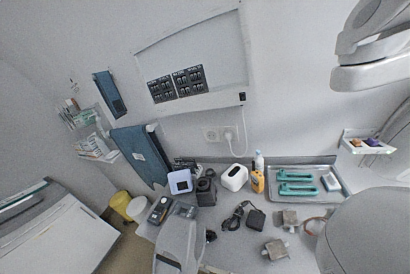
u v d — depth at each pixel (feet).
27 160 2.981
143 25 1.344
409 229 0.221
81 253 2.755
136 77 1.808
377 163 1.186
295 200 1.294
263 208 1.342
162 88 1.596
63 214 2.536
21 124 2.930
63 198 2.576
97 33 1.561
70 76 2.297
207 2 1.053
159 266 0.628
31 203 2.421
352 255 0.282
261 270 0.853
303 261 0.816
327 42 0.928
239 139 1.853
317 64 1.054
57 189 2.710
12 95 2.863
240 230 1.206
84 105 2.713
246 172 1.662
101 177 5.033
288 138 1.594
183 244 0.673
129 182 4.402
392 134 1.055
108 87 1.800
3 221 2.078
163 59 1.386
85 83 2.264
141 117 2.255
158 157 2.212
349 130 1.230
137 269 3.052
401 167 1.031
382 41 0.481
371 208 0.264
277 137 1.640
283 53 1.115
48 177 3.281
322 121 1.325
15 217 2.144
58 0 1.469
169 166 2.517
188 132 2.091
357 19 0.489
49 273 2.353
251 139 1.788
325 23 0.865
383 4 0.430
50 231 2.337
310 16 0.874
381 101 1.005
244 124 1.582
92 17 1.444
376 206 0.261
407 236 0.217
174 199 1.769
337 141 1.373
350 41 0.527
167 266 0.622
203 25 1.076
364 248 0.255
